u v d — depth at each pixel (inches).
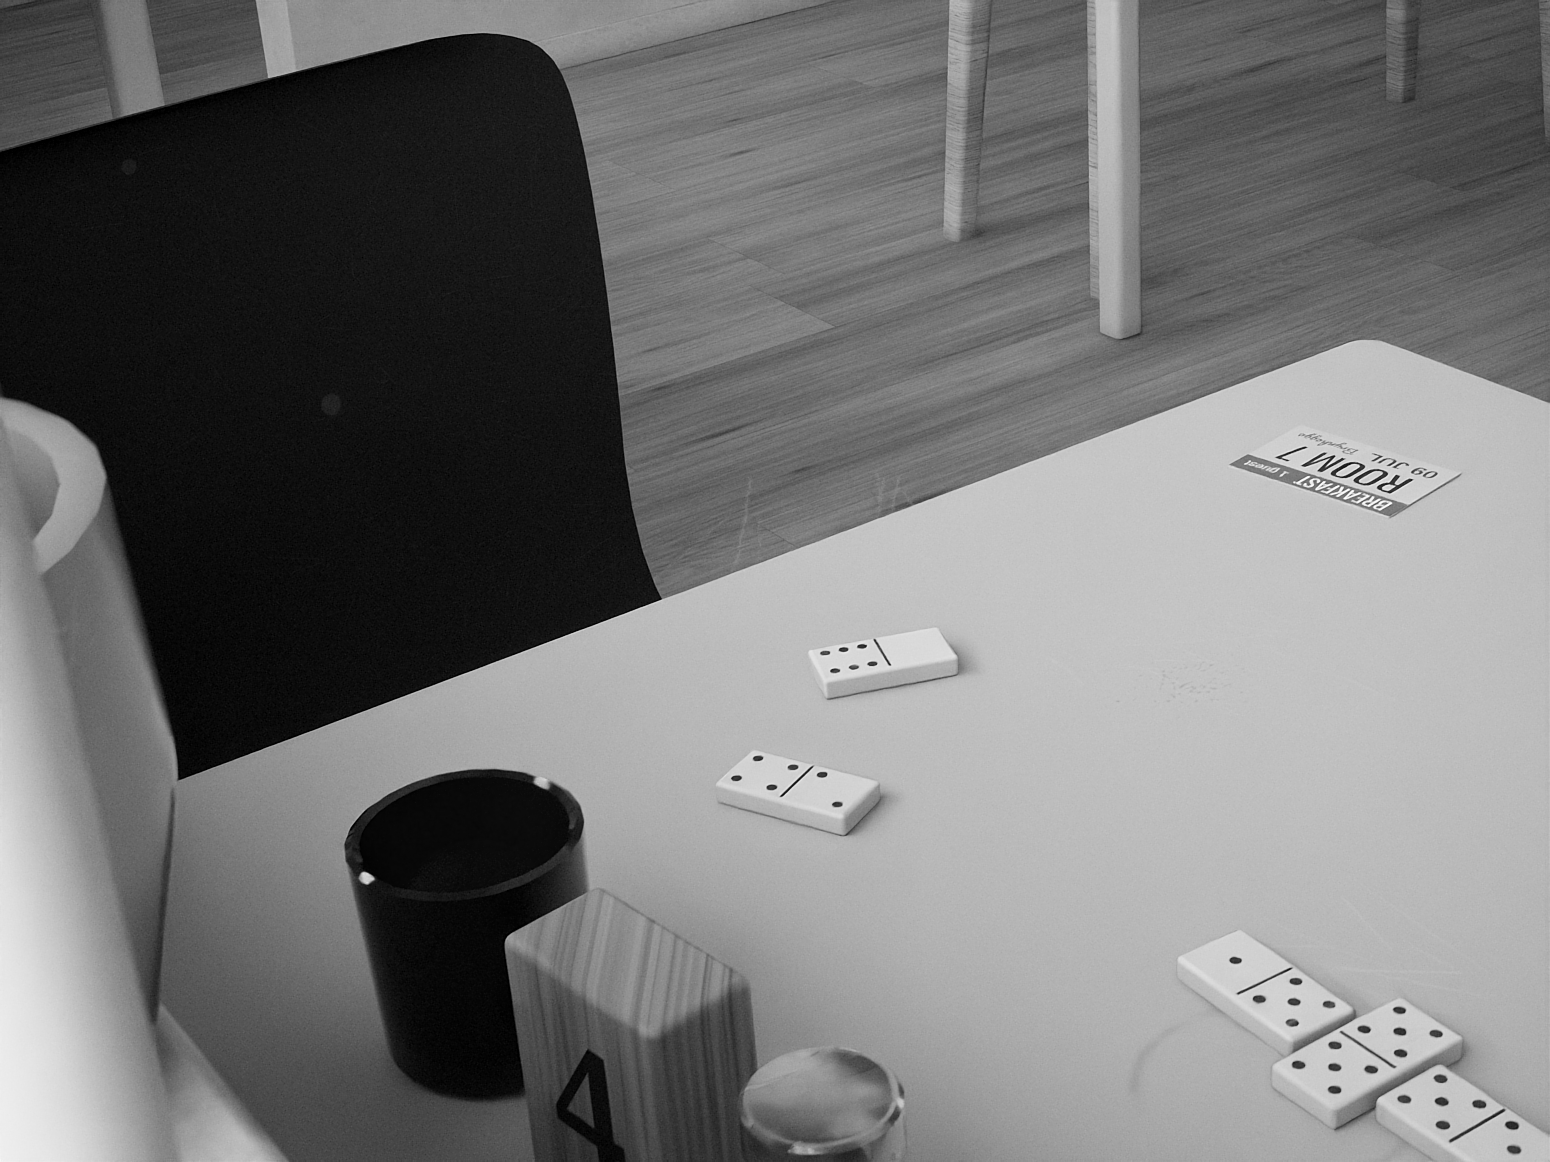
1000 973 29.23
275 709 55.44
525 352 57.50
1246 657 35.17
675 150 151.74
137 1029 8.12
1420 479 39.52
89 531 15.30
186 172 52.65
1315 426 41.59
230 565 54.57
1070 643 35.85
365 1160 27.11
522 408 57.73
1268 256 129.96
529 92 56.34
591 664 36.26
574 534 58.87
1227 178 140.74
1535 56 156.37
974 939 29.84
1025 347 121.70
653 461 113.21
